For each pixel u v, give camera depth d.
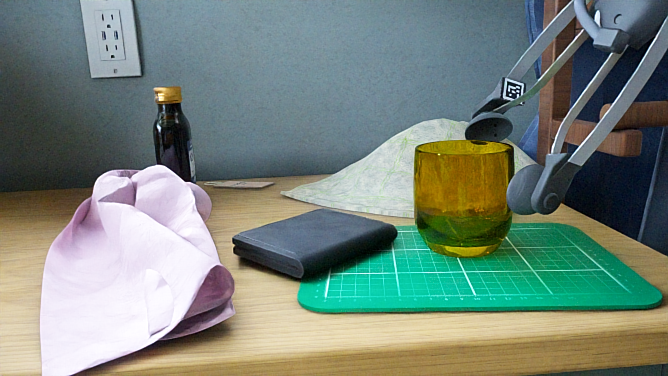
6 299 0.383
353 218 0.474
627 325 0.311
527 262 0.402
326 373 0.298
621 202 0.743
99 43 0.735
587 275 0.374
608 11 0.347
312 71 0.773
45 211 0.632
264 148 0.794
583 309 0.329
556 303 0.333
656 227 0.559
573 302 0.334
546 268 0.389
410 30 0.771
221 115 0.777
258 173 0.802
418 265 0.405
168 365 0.291
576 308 0.329
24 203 0.677
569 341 0.306
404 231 0.488
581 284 0.359
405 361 0.301
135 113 0.767
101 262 0.445
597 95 0.702
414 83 0.789
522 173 0.381
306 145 0.798
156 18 0.740
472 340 0.303
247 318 0.339
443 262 0.409
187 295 0.315
